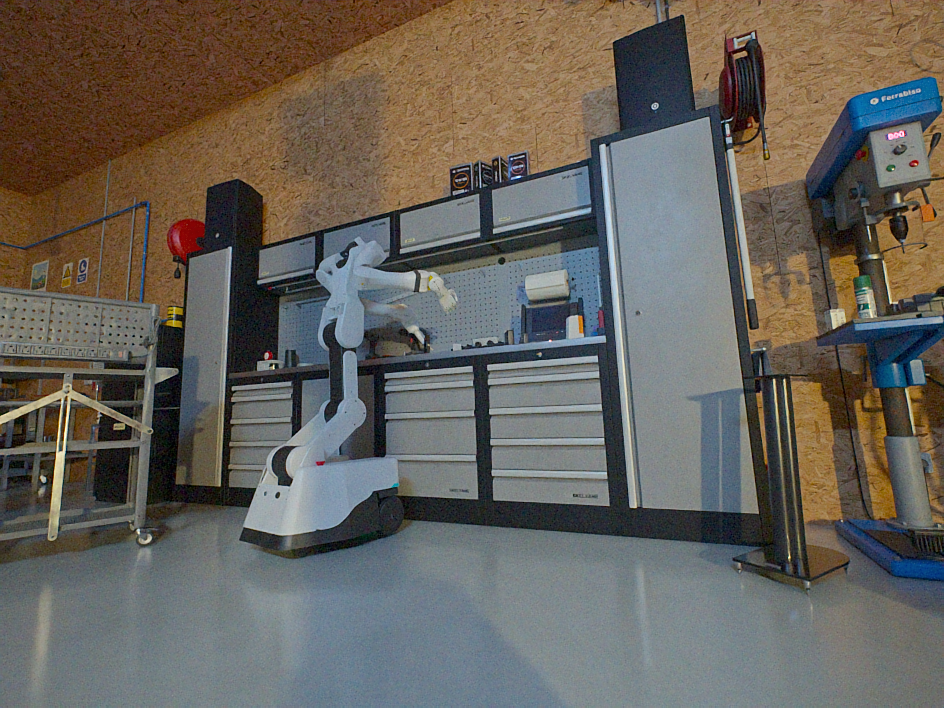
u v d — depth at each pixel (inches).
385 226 119.75
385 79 141.02
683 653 41.25
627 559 67.39
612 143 88.85
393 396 103.60
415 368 101.98
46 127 182.69
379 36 144.36
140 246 188.19
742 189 94.47
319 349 137.30
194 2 130.80
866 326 59.70
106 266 197.67
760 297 90.71
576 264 106.31
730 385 75.25
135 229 191.38
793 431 61.82
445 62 131.80
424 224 114.45
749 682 36.61
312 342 138.86
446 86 130.58
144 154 195.53
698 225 80.35
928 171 62.28
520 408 89.91
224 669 41.37
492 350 94.27
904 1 86.49
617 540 77.26
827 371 84.63
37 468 161.85
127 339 86.96
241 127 168.98
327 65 153.06
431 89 132.79
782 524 58.29
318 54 151.07
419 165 131.28
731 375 75.36
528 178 103.51
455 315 118.55
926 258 80.53
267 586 61.72
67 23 136.10
